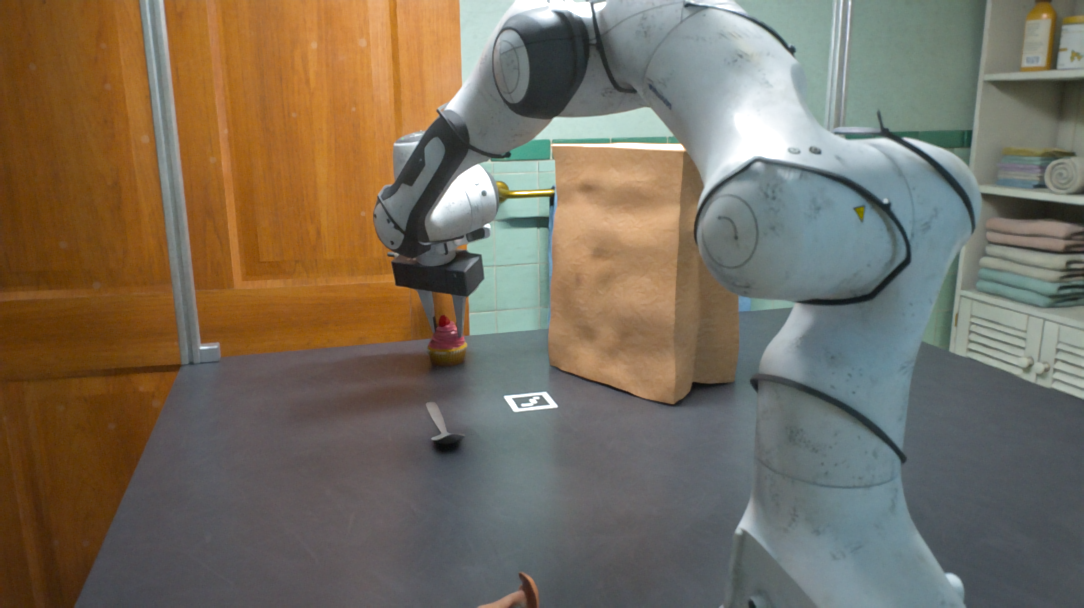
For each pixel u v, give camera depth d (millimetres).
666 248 1126
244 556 780
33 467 1537
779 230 514
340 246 1551
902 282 595
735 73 620
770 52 631
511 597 670
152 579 744
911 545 601
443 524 836
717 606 695
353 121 1505
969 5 2221
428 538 809
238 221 1511
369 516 854
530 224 1981
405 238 1077
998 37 2214
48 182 1430
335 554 782
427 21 1490
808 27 2094
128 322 1507
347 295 1573
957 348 2390
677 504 873
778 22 2067
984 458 978
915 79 2222
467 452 1010
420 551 786
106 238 1468
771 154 538
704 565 757
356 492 908
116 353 1515
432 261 1254
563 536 811
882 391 586
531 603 668
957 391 1205
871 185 542
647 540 802
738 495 892
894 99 2216
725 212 535
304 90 1477
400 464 978
